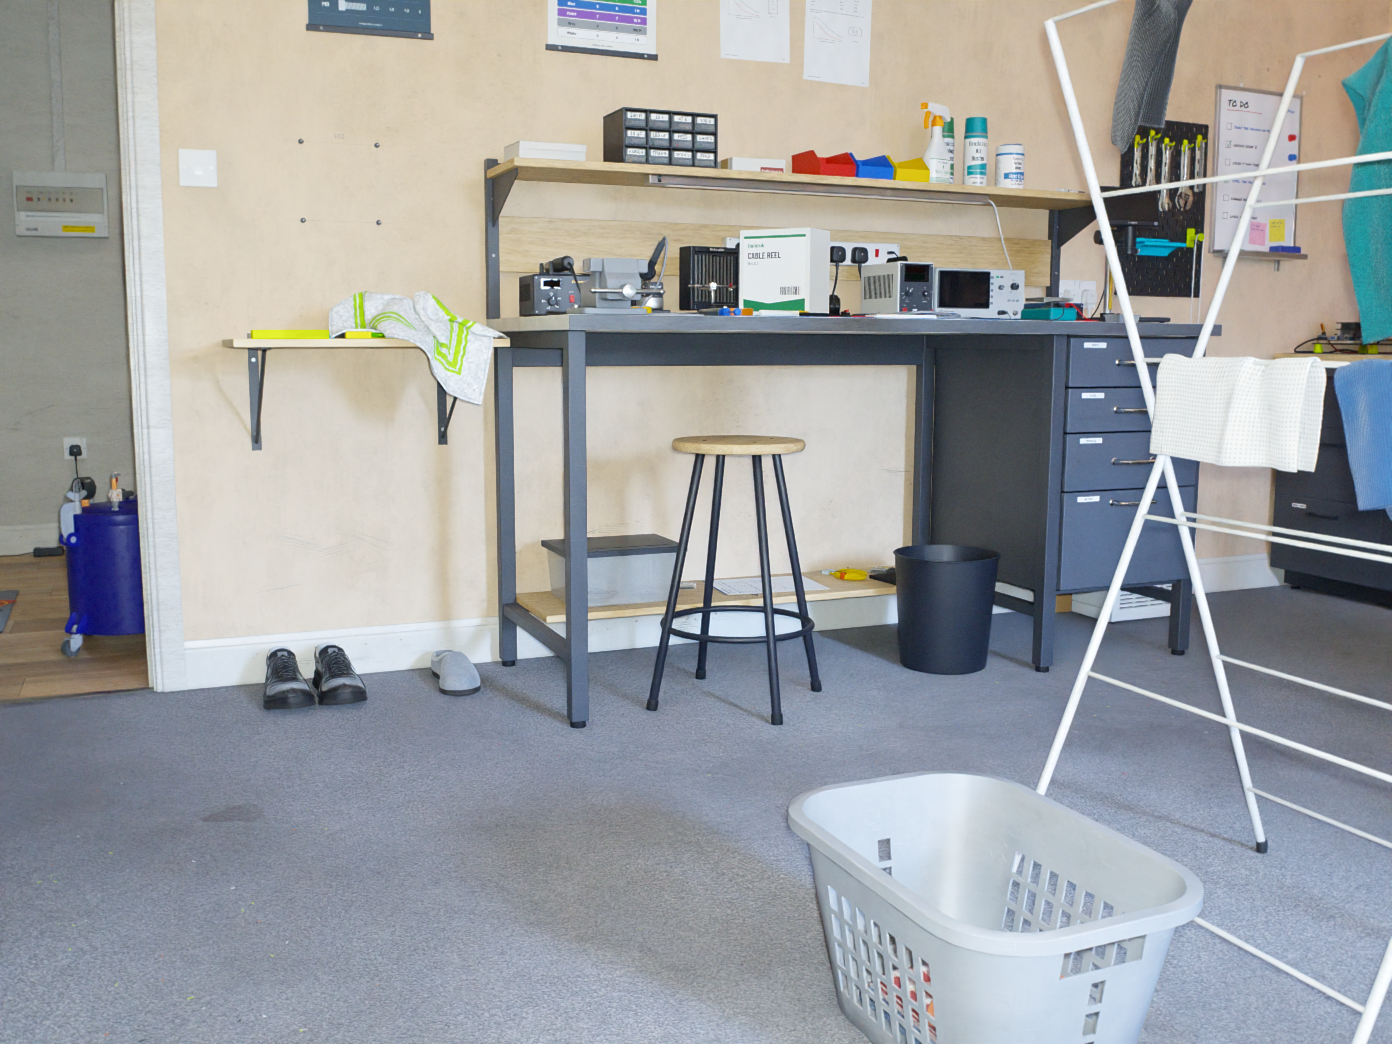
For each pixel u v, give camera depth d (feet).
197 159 9.809
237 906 6.323
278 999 5.422
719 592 11.197
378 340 9.219
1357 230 5.941
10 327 16.369
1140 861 4.875
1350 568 13.693
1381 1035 5.119
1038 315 10.664
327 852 7.016
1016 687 10.458
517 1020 5.279
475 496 11.058
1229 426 5.613
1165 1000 5.432
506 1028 5.215
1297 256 13.998
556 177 10.509
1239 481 14.493
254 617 10.466
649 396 11.560
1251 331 14.269
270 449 10.341
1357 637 12.231
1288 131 14.056
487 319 10.799
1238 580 14.624
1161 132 13.374
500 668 11.021
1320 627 12.670
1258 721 9.497
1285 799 7.853
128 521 11.254
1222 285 6.356
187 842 7.129
